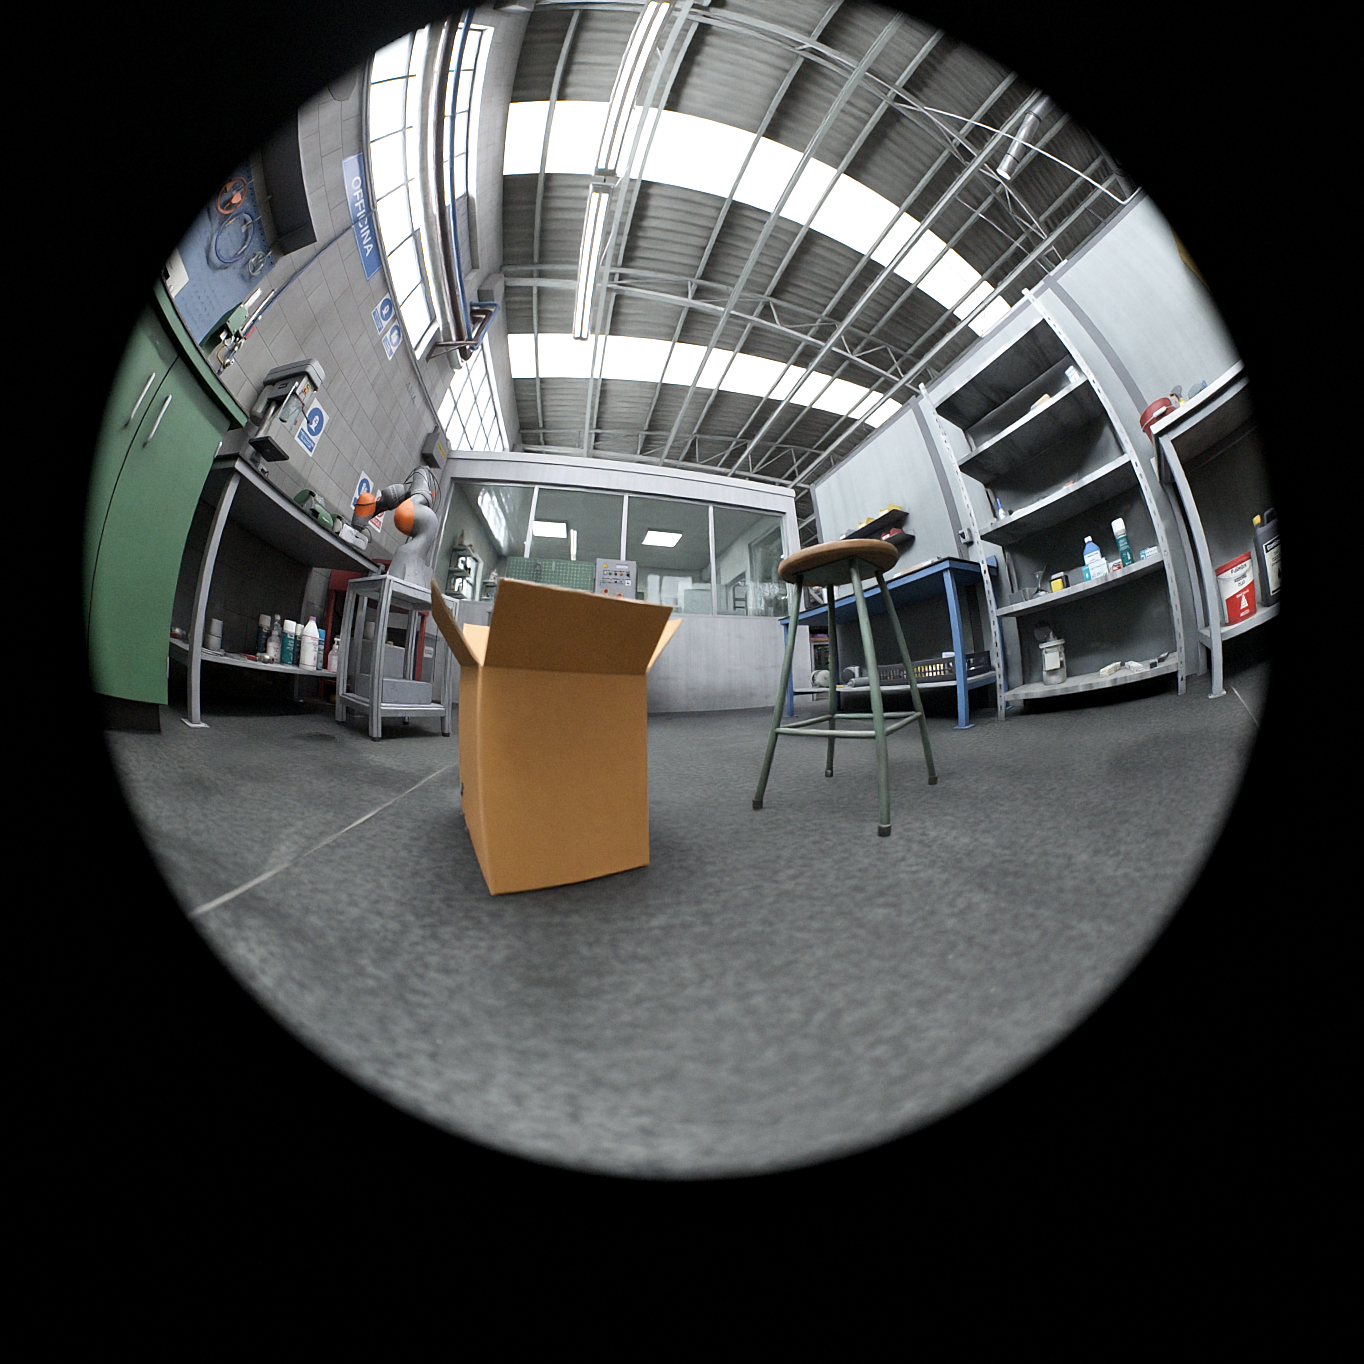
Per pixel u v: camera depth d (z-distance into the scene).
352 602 1.196
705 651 3.797
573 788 0.449
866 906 0.294
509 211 2.715
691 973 0.218
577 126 1.733
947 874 0.299
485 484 3.680
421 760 0.902
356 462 1.816
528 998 0.151
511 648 0.431
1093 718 0.619
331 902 0.157
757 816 0.696
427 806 0.569
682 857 0.513
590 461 4.029
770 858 0.487
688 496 4.277
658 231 3.515
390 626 2.556
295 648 0.986
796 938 0.262
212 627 0.497
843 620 2.758
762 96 1.420
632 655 0.541
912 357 5.706
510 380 5.618
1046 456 1.185
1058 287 0.757
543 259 3.601
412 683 1.266
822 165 2.336
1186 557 0.369
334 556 1.260
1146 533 0.623
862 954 0.204
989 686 1.516
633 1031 0.130
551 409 6.888
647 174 2.602
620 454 7.581
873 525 2.496
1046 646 1.036
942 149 1.423
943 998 0.094
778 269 4.173
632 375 6.370
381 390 1.910
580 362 5.803
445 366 2.927
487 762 0.387
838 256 3.861
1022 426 1.072
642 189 2.804
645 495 4.184
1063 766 0.445
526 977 0.182
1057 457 1.116
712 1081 0.070
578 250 3.593
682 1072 0.082
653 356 5.965
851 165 2.228
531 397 6.425
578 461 3.987
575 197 2.764
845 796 0.747
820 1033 0.108
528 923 0.280
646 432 7.947
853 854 0.448
